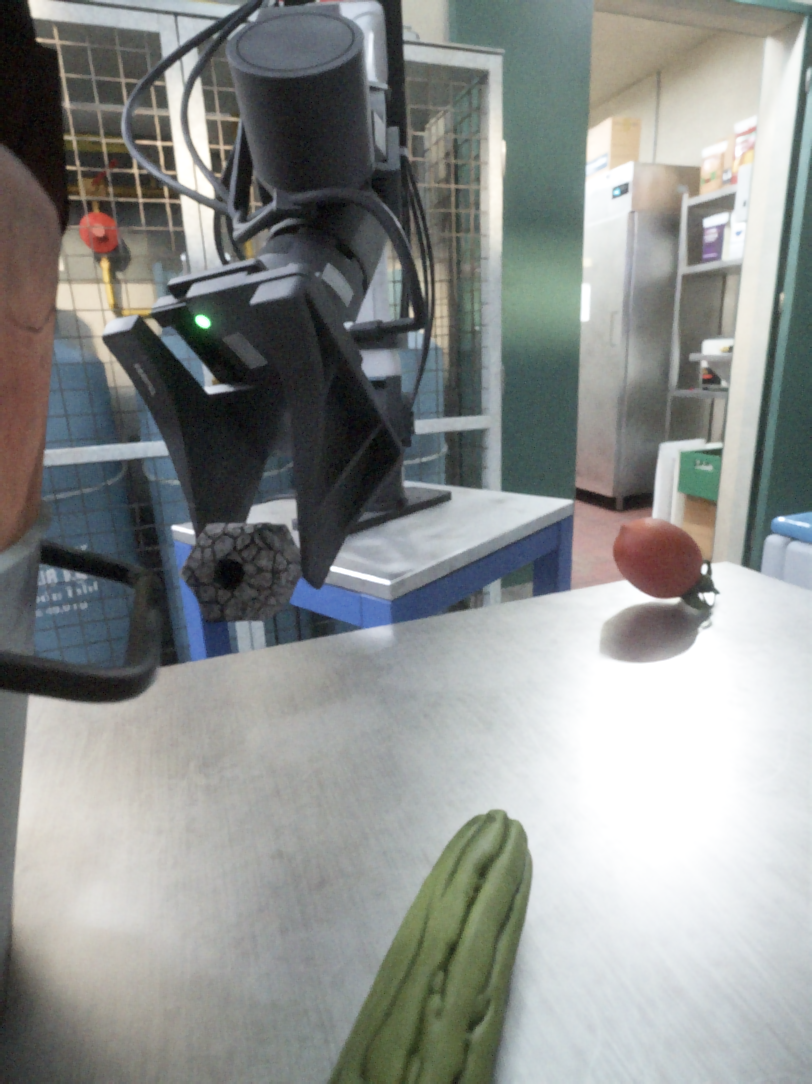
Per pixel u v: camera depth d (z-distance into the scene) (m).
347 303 0.297
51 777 0.307
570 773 0.293
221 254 0.499
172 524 1.382
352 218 0.309
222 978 0.202
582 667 0.390
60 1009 0.195
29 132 0.153
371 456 0.303
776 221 2.306
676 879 0.232
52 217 0.140
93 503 1.422
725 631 0.430
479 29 1.665
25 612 0.155
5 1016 0.194
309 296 0.228
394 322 0.271
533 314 1.941
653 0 1.977
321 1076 0.173
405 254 0.258
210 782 0.298
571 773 0.293
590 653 0.408
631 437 3.778
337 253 0.297
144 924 0.223
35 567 0.161
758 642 0.412
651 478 3.909
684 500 3.151
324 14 0.264
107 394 1.470
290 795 0.287
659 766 0.295
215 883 0.240
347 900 0.230
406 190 0.363
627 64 3.900
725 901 0.222
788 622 0.439
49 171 0.157
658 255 3.523
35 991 0.201
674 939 0.209
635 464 3.840
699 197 3.257
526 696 0.360
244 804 0.282
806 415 2.444
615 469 3.807
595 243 3.673
